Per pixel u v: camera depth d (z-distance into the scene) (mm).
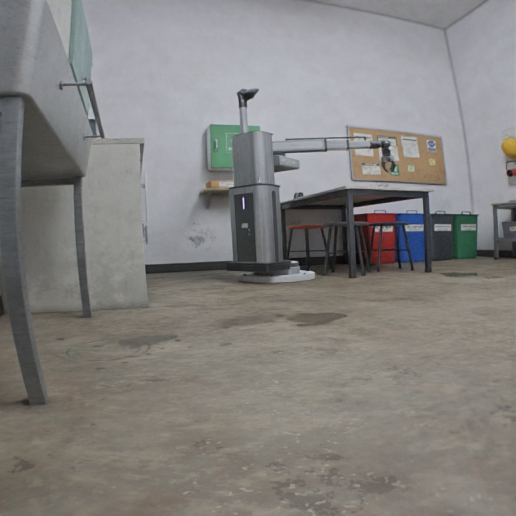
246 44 3492
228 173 3549
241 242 2450
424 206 2672
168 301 1794
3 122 551
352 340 1011
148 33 3225
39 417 547
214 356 913
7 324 1273
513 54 3367
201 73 3402
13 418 535
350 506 331
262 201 2343
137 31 3195
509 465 370
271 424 543
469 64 3934
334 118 3797
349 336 1055
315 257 3831
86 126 1224
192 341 1059
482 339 920
